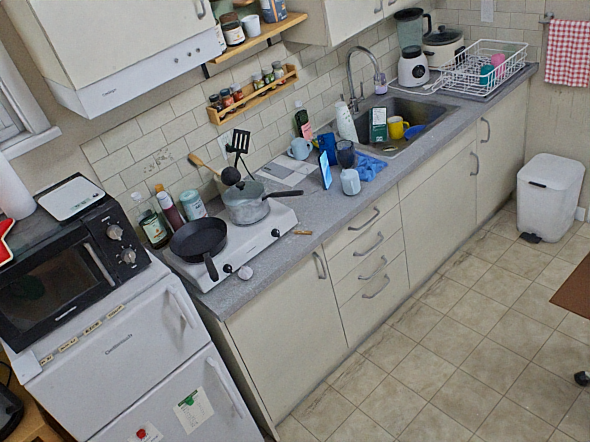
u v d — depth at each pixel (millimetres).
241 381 2012
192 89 1963
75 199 1444
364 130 2564
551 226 2698
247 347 1851
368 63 2584
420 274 2561
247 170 2167
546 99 2617
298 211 1990
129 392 1533
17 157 1634
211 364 1666
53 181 1737
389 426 2159
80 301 1445
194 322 1531
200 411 1780
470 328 2459
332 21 1912
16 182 1423
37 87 1601
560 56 2353
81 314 1468
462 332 2451
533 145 2830
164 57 1537
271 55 2159
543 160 2698
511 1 2458
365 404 2266
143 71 1509
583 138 2587
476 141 2467
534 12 2405
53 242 1331
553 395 2106
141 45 1457
